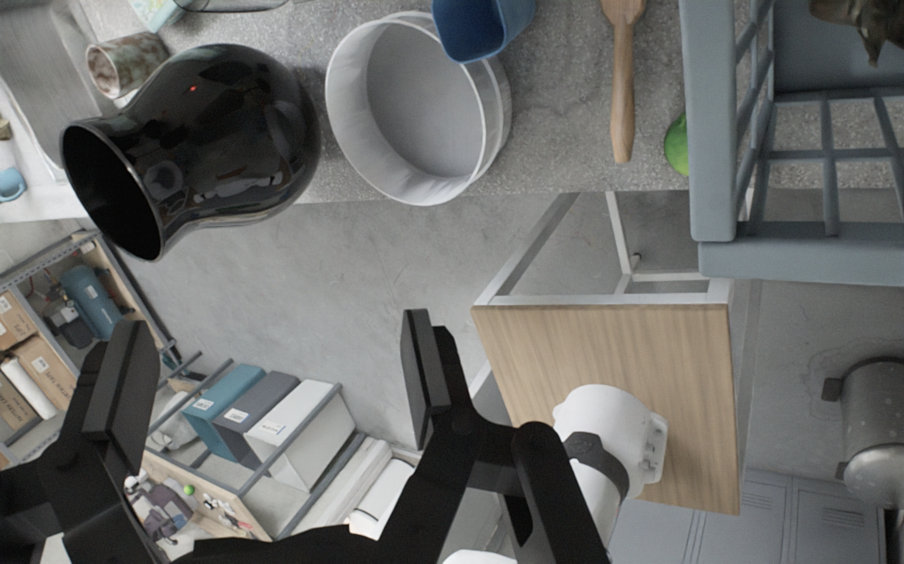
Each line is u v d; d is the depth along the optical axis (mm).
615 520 1826
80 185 547
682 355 675
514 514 129
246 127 535
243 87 535
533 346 798
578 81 500
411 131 626
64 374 3177
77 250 3218
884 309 1308
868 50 302
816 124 419
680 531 1721
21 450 3266
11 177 1276
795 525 1614
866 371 1377
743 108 290
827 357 1470
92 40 816
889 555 1606
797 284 1396
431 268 2061
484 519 2289
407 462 3103
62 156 514
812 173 443
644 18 439
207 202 541
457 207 1824
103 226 566
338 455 3106
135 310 3613
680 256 1526
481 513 2243
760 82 327
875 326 1346
